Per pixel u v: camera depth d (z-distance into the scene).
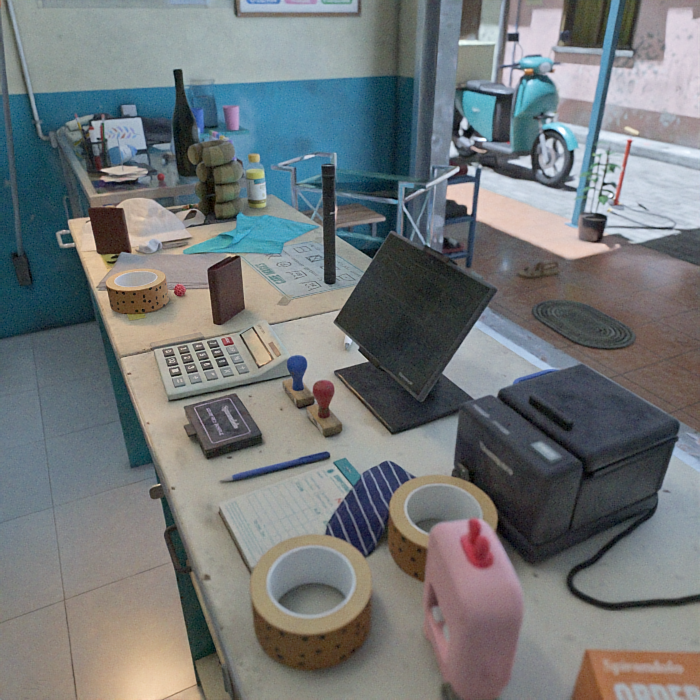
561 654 0.548
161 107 2.865
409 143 3.368
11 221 2.787
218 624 0.579
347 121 3.317
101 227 1.417
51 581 1.718
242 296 1.166
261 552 0.633
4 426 2.360
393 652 0.550
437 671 0.534
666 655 0.470
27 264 2.882
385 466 0.762
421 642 0.559
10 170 2.524
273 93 3.072
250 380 0.939
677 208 4.955
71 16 2.555
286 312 1.171
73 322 3.116
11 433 2.321
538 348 2.894
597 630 0.569
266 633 0.531
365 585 0.553
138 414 0.884
